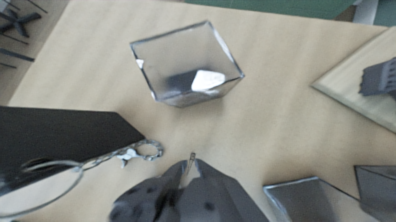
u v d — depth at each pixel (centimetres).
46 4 114.4
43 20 111.7
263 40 15.9
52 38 18.1
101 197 14.2
